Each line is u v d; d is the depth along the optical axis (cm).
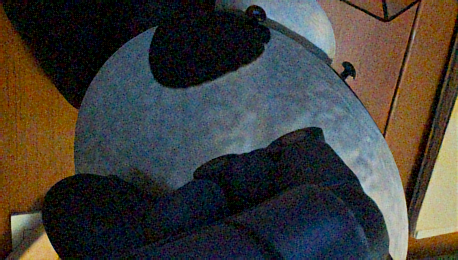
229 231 7.0
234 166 11.8
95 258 17.9
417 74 60.7
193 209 11.3
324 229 7.0
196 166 21.4
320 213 7.2
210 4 46.8
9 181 45.4
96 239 18.2
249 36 26.2
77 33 35.9
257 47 25.6
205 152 21.5
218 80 23.4
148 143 22.9
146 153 22.8
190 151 21.7
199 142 21.7
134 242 18.7
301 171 9.4
